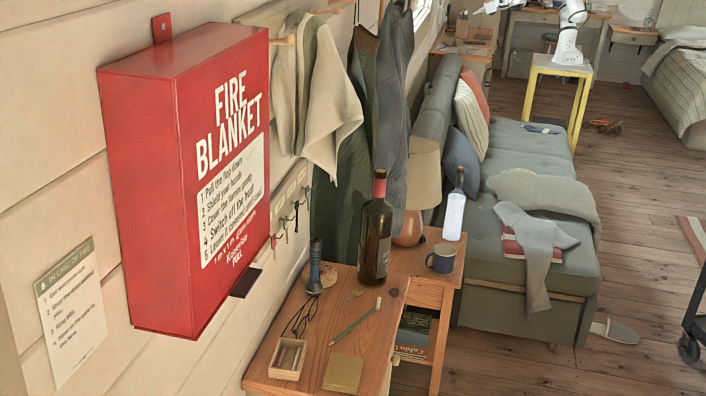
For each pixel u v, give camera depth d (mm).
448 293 2177
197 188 670
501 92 6199
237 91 739
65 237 595
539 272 2504
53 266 584
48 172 555
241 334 1162
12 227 522
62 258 595
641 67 6673
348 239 1723
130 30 650
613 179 4404
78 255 614
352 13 1681
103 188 645
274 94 1111
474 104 3393
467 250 2581
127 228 676
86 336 649
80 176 604
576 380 2536
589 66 4171
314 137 1103
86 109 596
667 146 5075
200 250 703
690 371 2625
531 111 5703
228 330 1088
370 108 1582
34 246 553
